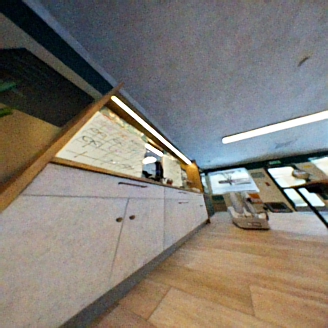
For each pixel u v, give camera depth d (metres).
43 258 0.309
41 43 0.872
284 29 1.090
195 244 1.024
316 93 1.766
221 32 1.098
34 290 0.280
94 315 0.385
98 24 1.027
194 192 1.867
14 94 0.627
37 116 0.681
